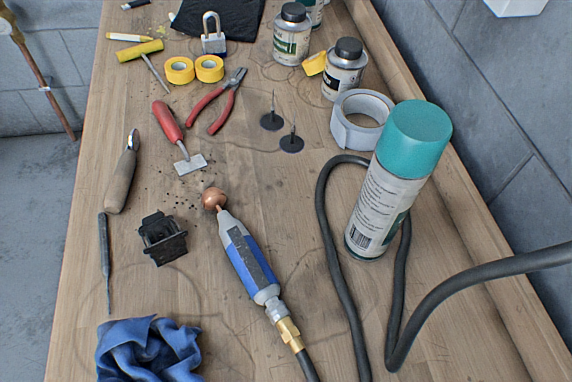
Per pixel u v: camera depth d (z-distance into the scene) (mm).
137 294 503
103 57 775
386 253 560
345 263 546
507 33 512
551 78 454
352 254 551
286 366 464
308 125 700
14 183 1590
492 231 522
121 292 503
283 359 468
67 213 1525
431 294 365
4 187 1576
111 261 527
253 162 642
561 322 480
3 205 1528
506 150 538
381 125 648
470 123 608
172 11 884
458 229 586
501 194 558
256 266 484
